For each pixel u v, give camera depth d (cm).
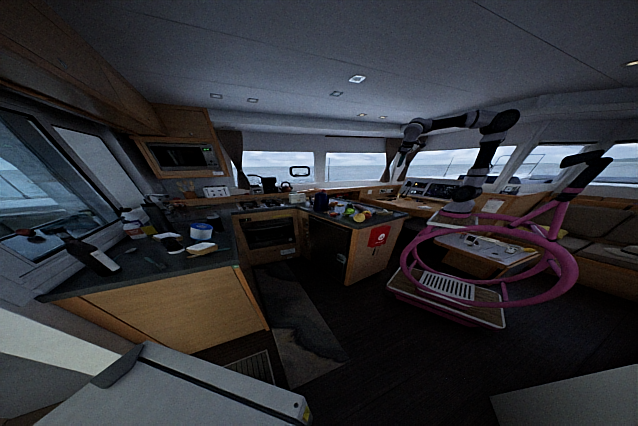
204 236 96.0
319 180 270.6
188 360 42.4
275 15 62.2
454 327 128.7
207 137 157.6
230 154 199.6
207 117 149.2
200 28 67.1
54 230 53.4
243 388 36.9
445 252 238.2
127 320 74.4
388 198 277.6
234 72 96.9
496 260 156.4
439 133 226.1
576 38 76.7
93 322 68.5
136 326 78.3
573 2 59.6
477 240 197.9
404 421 81.9
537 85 121.4
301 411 36.4
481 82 115.3
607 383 51.9
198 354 112.3
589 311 141.0
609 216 173.9
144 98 122.5
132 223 103.2
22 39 42.2
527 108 146.8
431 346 115.5
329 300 155.9
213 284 80.5
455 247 181.9
